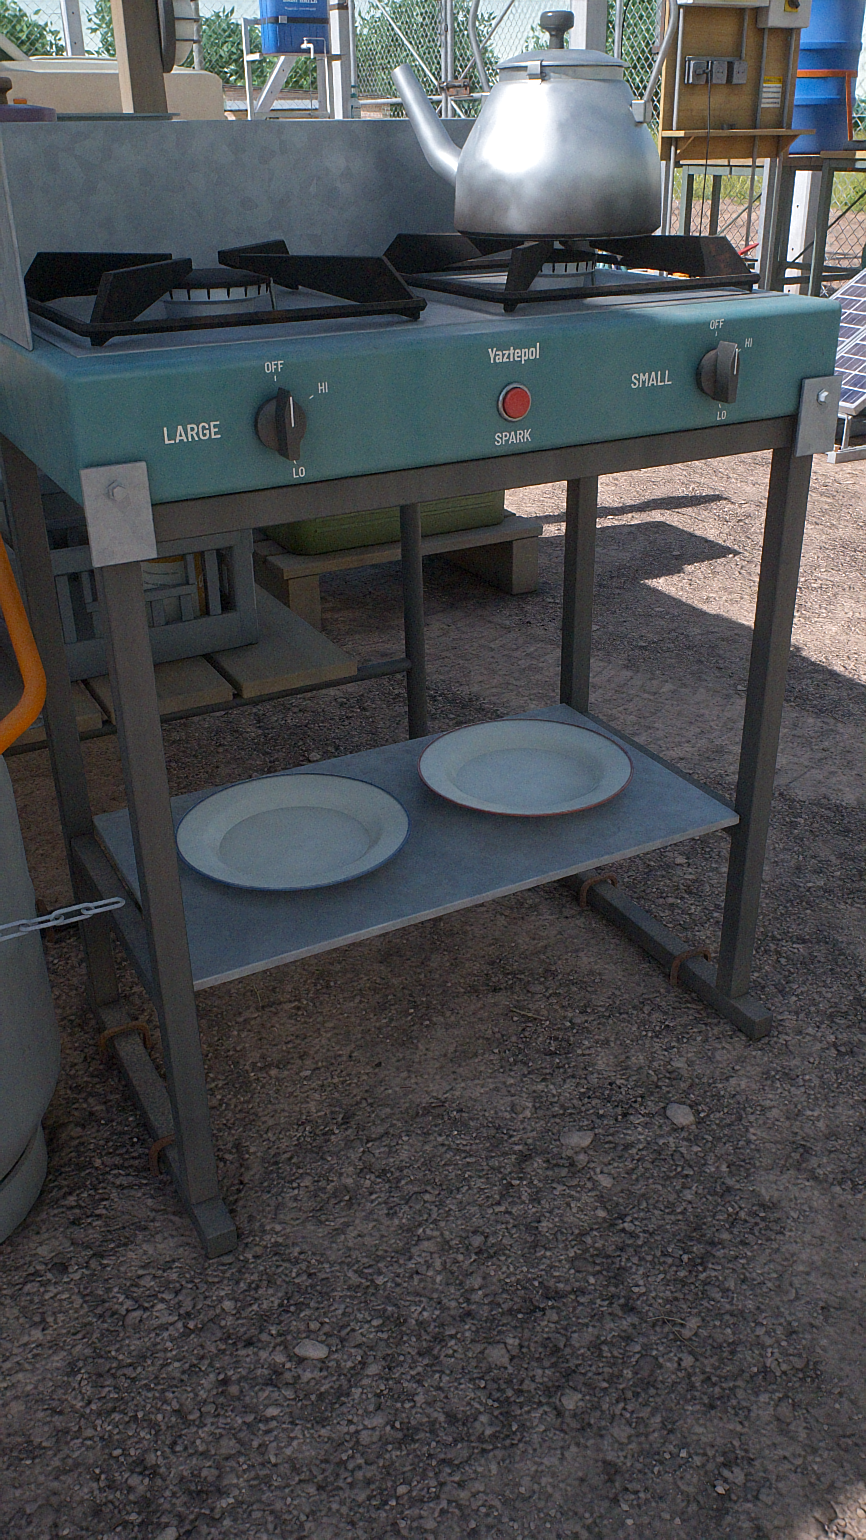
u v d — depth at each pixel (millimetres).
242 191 1044
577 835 1143
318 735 1885
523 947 1389
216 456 779
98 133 976
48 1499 832
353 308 845
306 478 814
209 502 796
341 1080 1197
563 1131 1132
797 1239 1019
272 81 10160
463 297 998
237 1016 1286
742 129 4718
